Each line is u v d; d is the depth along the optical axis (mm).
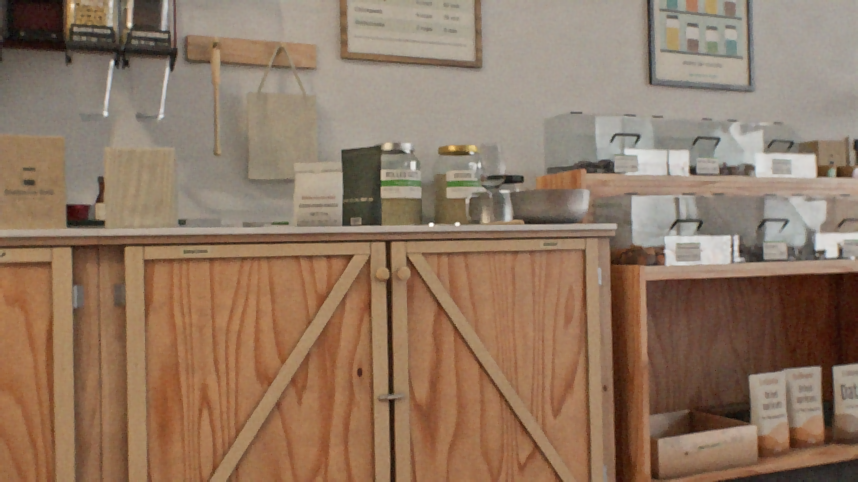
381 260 1924
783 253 2406
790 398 2591
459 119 2604
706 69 2973
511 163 2671
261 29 2372
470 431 2009
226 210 2322
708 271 2281
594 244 2148
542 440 2076
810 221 2755
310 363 1862
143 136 2242
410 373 1953
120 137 2220
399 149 2366
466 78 2617
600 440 2141
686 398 2883
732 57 3020
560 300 2114
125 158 1741
